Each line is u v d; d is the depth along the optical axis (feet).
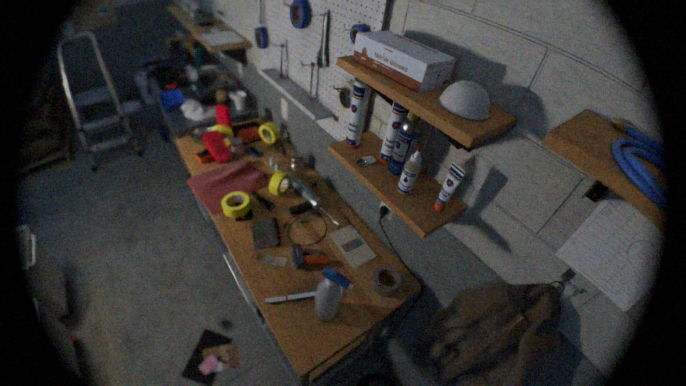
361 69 2.429
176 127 5.796
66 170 8.505
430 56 2.174
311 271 3.757
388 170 3.028
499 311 2.453
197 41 8.238
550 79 1.824
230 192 4.622
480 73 2.231
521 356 2.299
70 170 8.529
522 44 1.887
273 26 4.531
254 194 4.551
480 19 2.059
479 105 1.931
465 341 2.994
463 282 3.202
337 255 3.981
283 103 5.379
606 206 1.775
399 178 2.973
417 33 2.566
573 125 1.447
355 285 3.681
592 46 1.531
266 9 4.522
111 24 10.002
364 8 2.859
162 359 5.171
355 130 3.112
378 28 2.814
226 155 5.083
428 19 2.419
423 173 3.080
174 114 6.152
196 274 6.609
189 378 5.012
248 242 3.974
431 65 2.067
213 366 5.228
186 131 5.863
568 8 1.554
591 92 1.640
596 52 1.525
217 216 4.242
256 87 6.258
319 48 3.740
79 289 5.846
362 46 2.436
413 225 2.558
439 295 3.630
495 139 2.331
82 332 5.189
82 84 10.648
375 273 3.654
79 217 7.273
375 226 4.297
